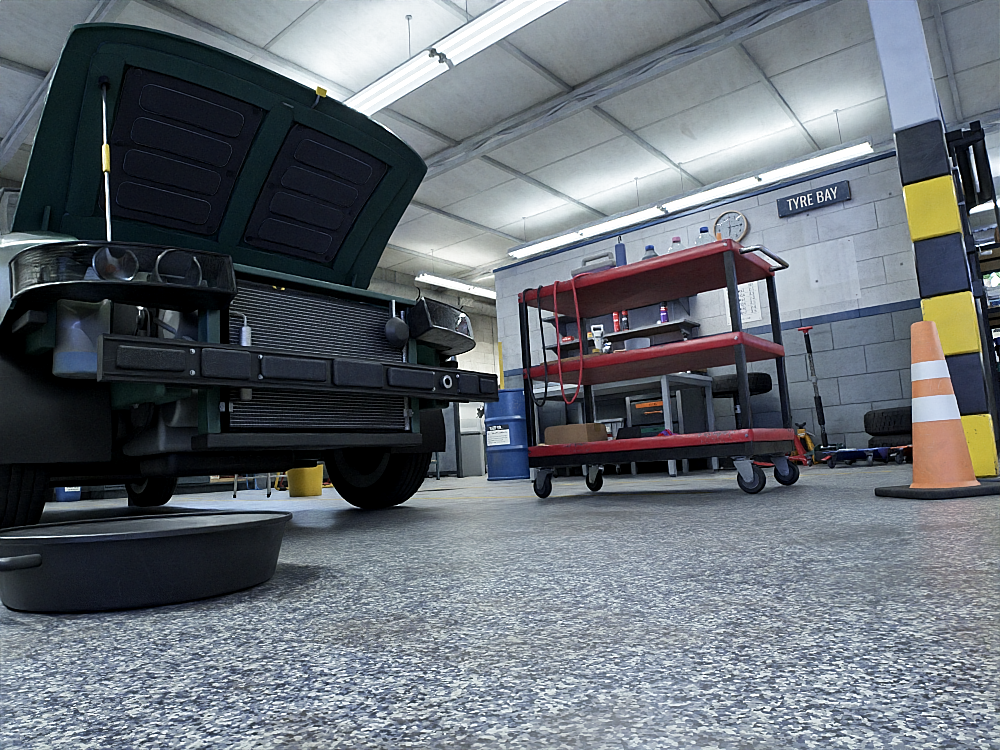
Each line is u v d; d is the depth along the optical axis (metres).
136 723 0.406
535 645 0.551
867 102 6.672
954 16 5.267
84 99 1.809
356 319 2.059
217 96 2.045
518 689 0.444
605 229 8.762
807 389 5.161
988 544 0.858
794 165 7.027
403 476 2.646
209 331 1.666
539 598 0.744
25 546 0.755
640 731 0.361
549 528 1.519
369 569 1.040
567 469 6.502
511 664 0.502
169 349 1.451
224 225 2.339
